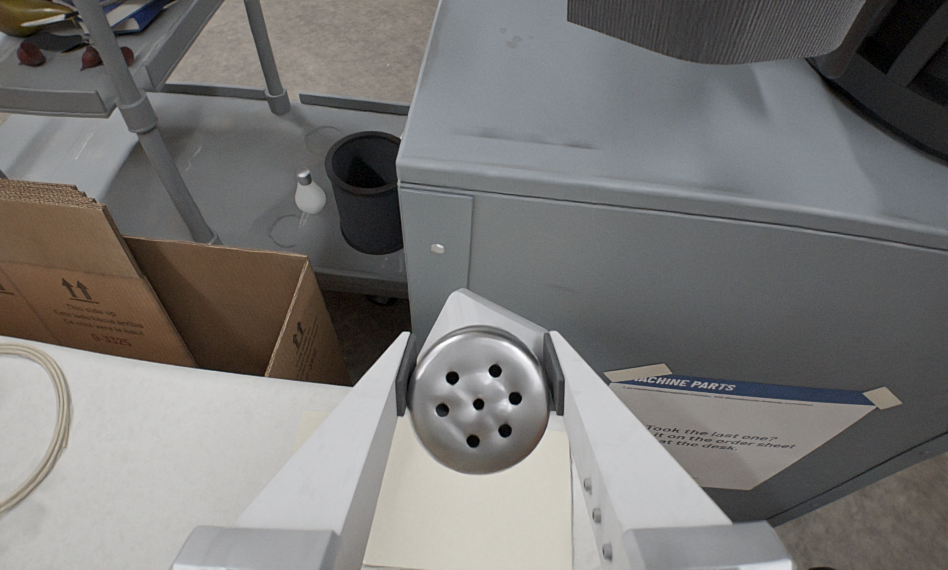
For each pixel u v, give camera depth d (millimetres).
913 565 965
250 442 320
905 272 278
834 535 992
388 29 1820
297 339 707
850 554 971
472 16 324
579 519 306
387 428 132
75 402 325
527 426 148
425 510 301
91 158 1181
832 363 365
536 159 259
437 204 271
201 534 82
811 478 577
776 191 256
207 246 714
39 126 1258
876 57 278
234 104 1295
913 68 257
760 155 269
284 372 676
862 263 277
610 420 121
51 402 323
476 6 330
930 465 1074
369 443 112
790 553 973
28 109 727
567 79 294
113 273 723
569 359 153
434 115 273
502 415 148
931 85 266
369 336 1182
